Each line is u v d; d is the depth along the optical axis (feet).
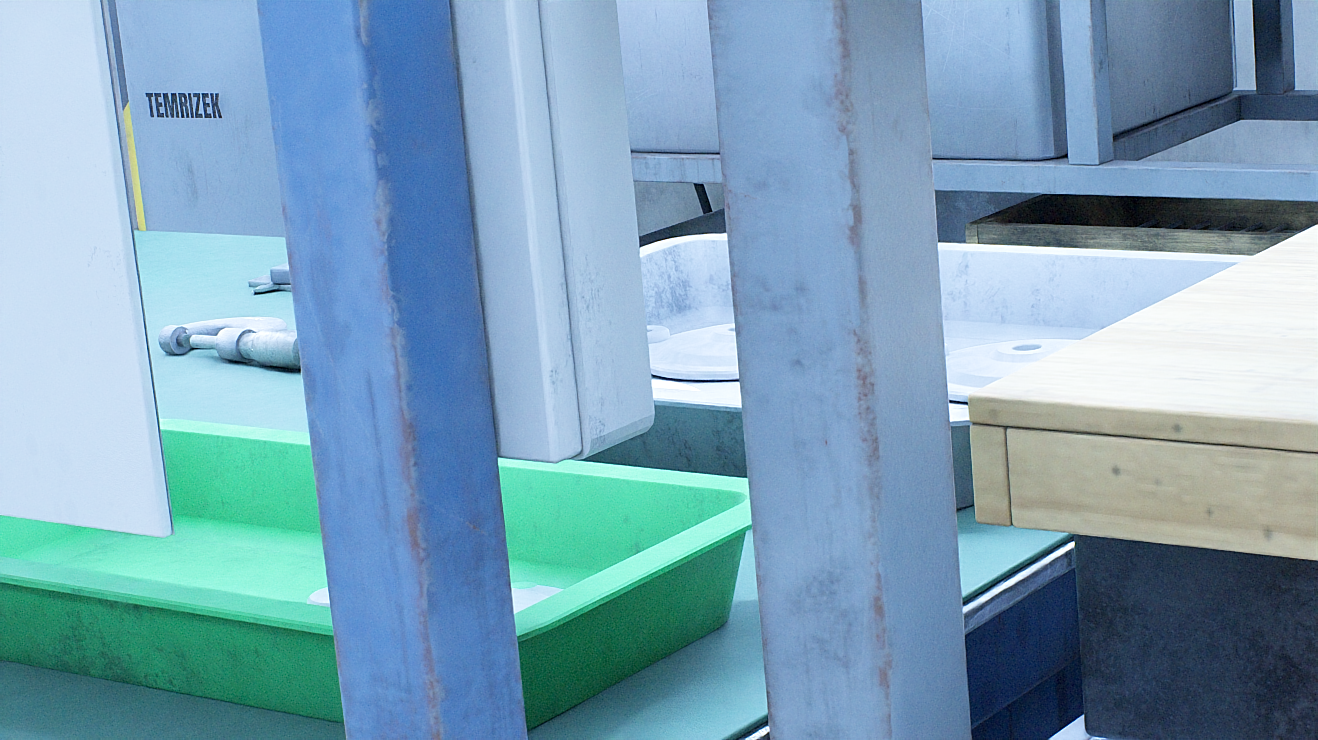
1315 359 2.620
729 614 2.935
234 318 4.585
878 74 2.239
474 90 2.280
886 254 2.266
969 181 10.936
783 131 2.245
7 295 2.679
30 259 2.647
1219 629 2.588
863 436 2.271
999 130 10.860
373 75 2.194
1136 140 11.256
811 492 2.314
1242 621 2.572
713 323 4.341
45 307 2.650
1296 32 12.333
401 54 2.218
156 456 2.615
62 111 2.571
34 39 2.570
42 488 2.717
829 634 2.338
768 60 2.238
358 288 2.246
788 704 2.382
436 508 2.288
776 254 2.278
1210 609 2.589
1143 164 10.528
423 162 2.248
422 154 2.246
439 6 2.252
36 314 2.660
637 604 2.773
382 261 2.225
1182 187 10.401
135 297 2.581
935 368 2.341
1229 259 3.872
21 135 2.612
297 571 3.234
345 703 2.370
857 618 2.317
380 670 2.335
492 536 2.349
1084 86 10.541
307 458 3.316
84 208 2.585
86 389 2.644
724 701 2.709
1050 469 2.578
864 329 2.250
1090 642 2.675
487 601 2.349
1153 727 2.656
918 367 2.318
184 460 3.439
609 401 2.365
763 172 2.266
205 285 5.095
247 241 5.515
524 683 2.643
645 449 3.488
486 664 2.353
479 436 2.327
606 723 2.679
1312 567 2.517
